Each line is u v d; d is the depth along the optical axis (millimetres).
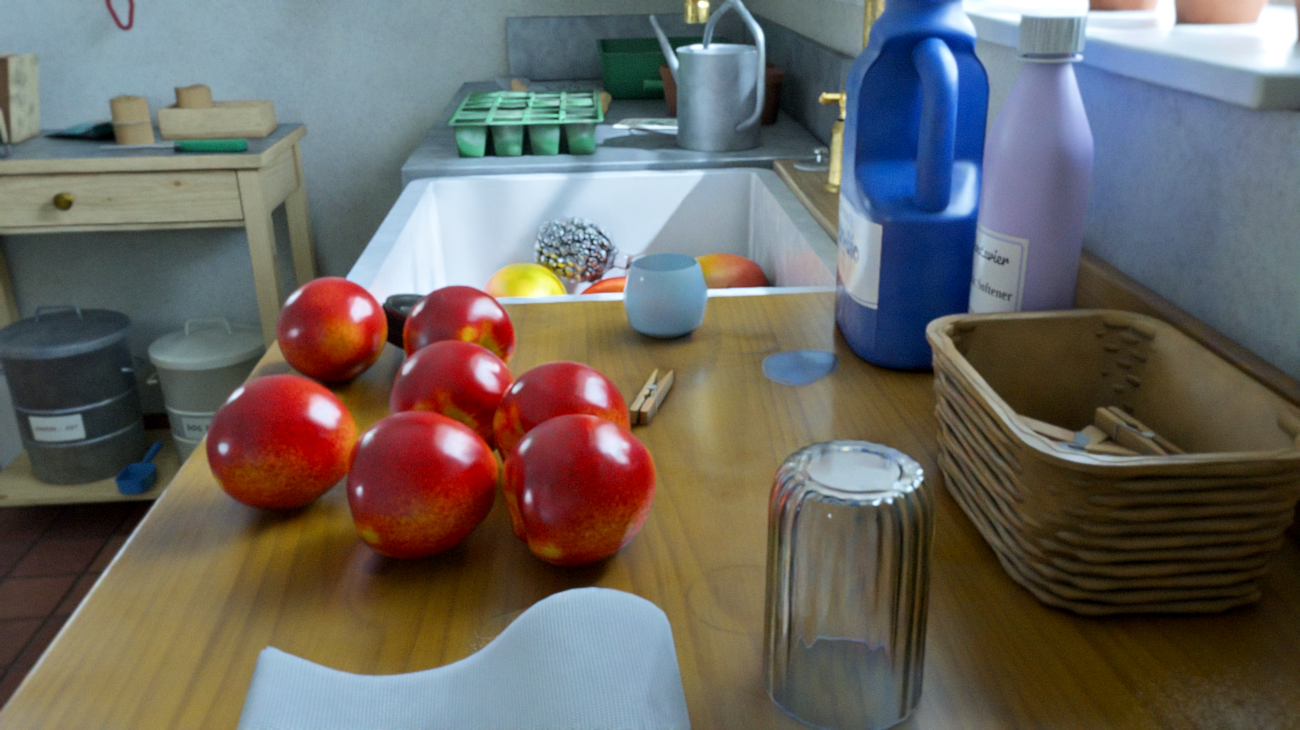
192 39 2313
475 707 416
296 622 511
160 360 2279
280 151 2182
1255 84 571
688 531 582
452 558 561
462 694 428
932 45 731
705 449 673
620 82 2052
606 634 422
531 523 519
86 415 2311
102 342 2285
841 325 849
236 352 2300
